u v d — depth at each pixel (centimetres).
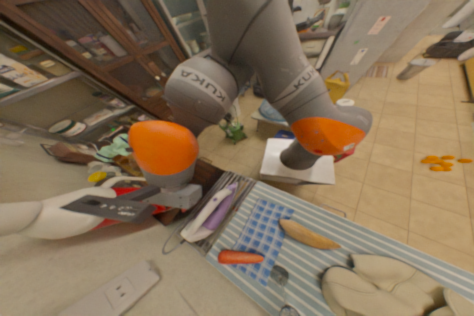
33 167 44.3
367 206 98.5
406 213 92.4
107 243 29.1
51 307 17.1
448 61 188.5
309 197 108.6
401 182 104.6
